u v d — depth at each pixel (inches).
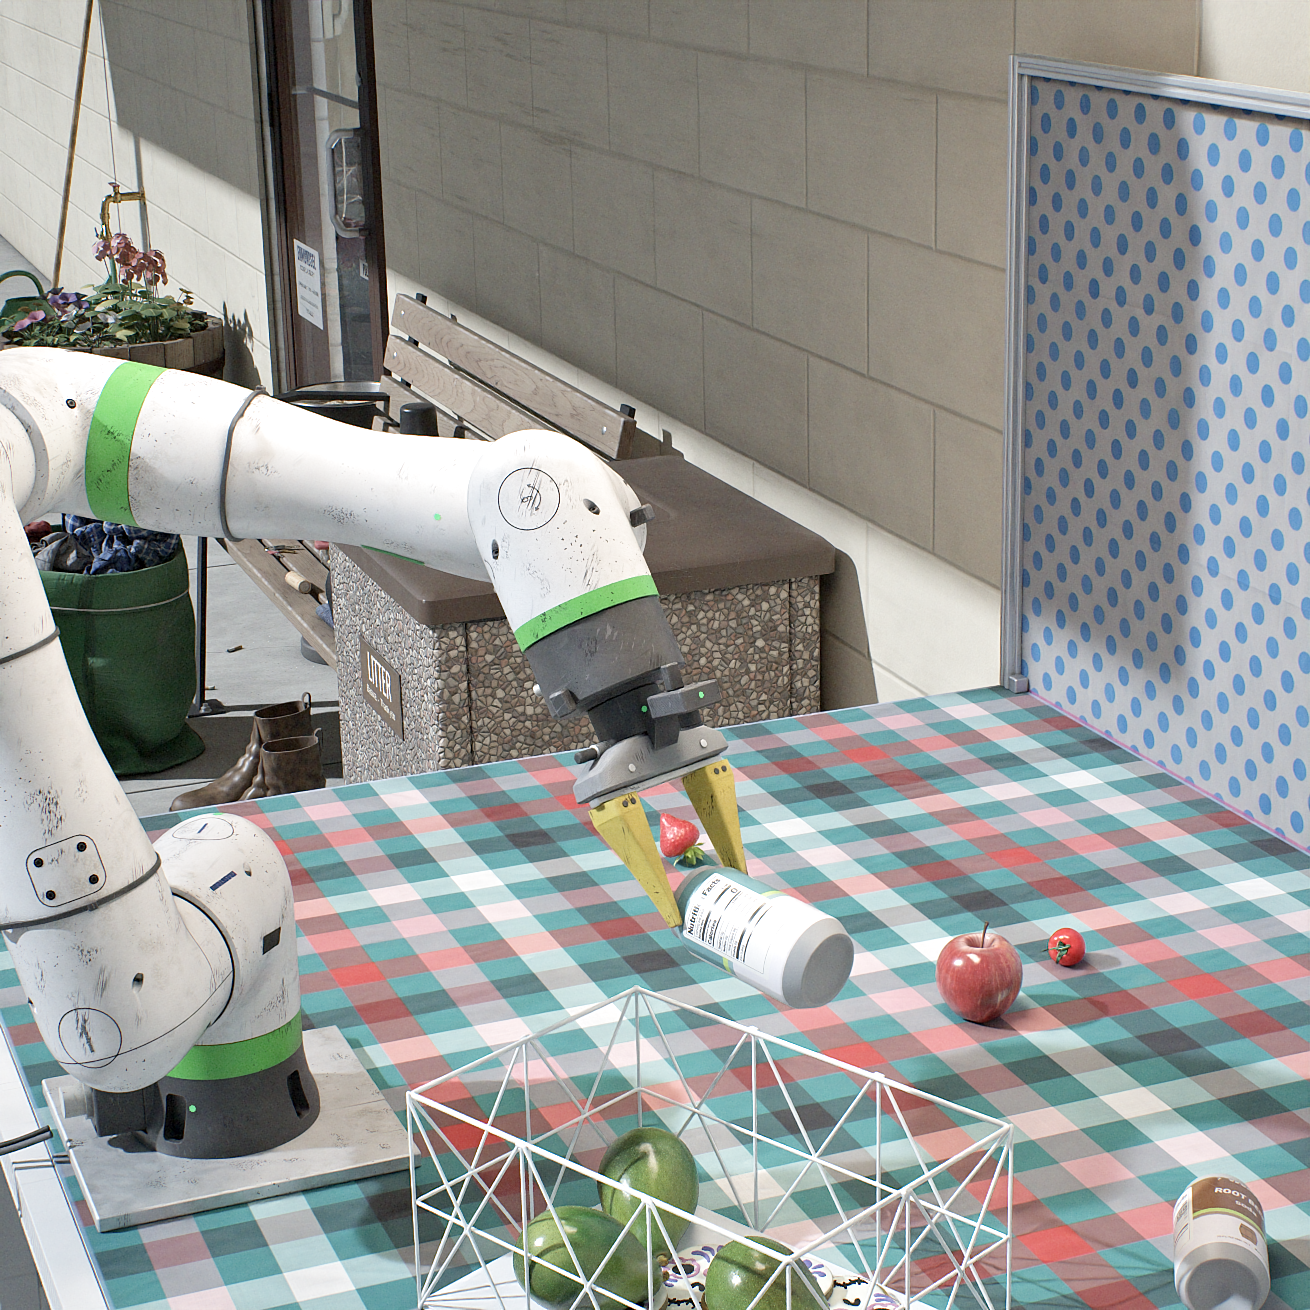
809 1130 86.32
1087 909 103.01
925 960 98.82
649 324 175.95
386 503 77.77
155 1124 84.73
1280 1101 87.47
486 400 196.40
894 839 110.48
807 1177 83.36
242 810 115.53
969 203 131.71
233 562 264.22
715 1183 83.13
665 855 108.05
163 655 204.61
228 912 80.55
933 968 98.12
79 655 200.96
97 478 78.73
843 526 150.93
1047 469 123.86
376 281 242.32
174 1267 79.07
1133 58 115.80
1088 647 122.48
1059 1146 84.89
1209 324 109.66
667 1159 78.63
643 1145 78.95
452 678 144.23
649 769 71.67
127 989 75.82
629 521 76.02
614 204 179.25
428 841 111.51
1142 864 107.24
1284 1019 93.33
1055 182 119.73
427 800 116.17
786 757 120.35
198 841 83.18
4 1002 97.21
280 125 269.63
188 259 320.48
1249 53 107.56
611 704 72.05
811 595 150.79
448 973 98.72
